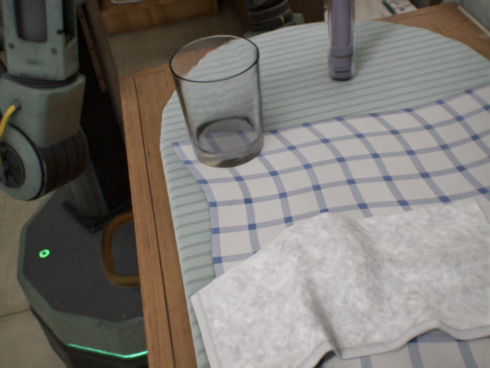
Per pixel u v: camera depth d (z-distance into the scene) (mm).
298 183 561
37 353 1436
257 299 463
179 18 2583
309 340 419
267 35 774
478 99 620
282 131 621
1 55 2546
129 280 626
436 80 657
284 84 687
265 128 631
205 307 464
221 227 531
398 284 457
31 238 1331
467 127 591
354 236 478
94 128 1220
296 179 566
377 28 753
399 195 534
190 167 597
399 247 484
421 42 716
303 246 475
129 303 1167
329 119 626
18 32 643
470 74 657
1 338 1481
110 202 1326
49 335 1310
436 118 606
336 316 441
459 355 417
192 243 524
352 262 455
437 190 533
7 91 677
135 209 608
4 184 718
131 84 782
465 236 482
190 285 491
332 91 666
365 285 449
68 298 1195
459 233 486
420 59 690
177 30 2532
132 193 626
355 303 445
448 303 445
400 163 565
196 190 573
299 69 706
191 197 567
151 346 487
